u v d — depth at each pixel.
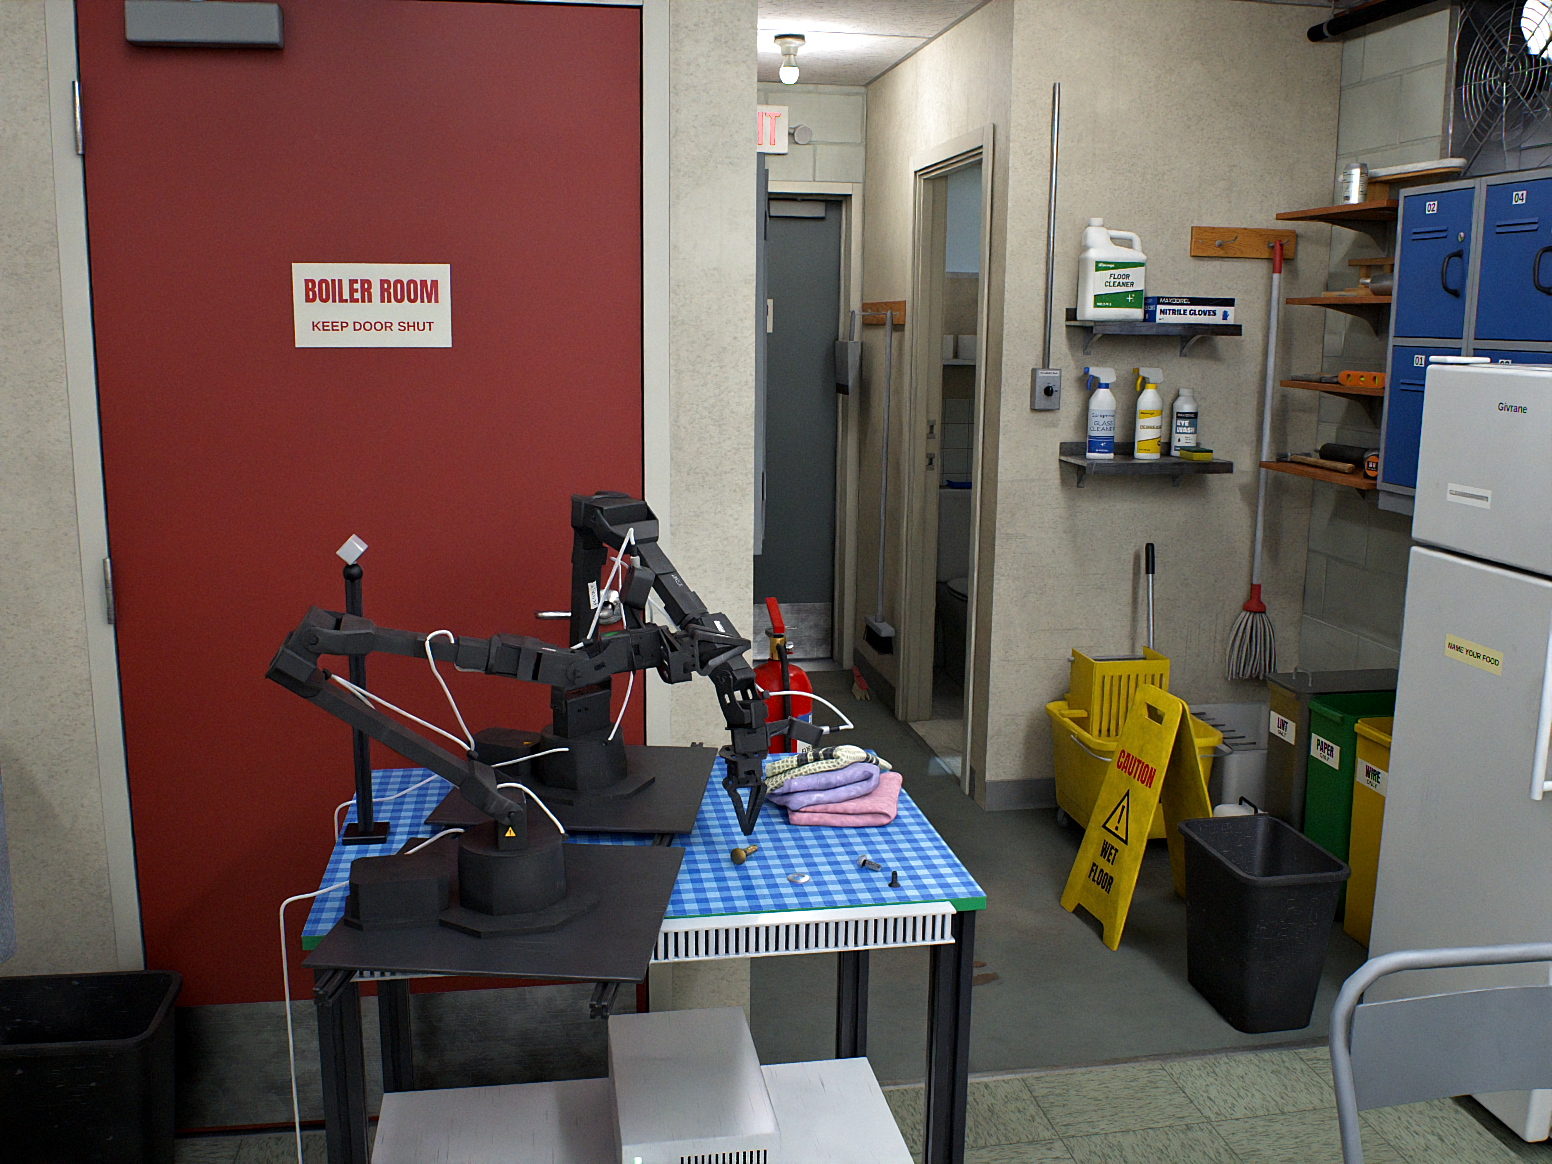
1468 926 2.616
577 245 2.341
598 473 2.419
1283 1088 2.723
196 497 2.308
